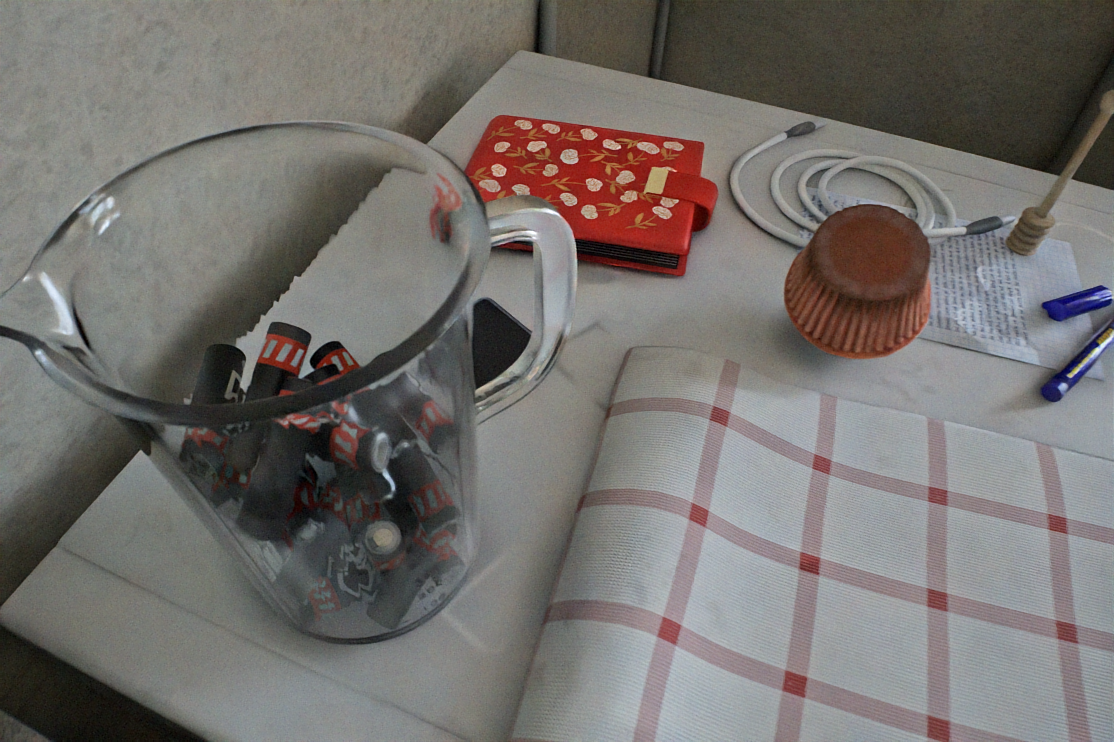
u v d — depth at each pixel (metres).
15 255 0.310
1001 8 1.046
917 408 0.377
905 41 1.131
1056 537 0.322
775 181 0.495
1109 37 1.015
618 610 0.276
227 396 0.239
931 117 1.199
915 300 0.346
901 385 0.387
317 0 0.442
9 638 0.367
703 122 0.551
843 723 0.269
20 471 0.346
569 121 0.546
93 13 0.308
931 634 0.293
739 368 0.370
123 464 0.410
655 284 0.432
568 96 0.570
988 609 0.300
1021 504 0.333
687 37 1.263
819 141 0.539
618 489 0.318
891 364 0.396
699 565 0.298
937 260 0.453
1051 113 1.120
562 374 0.385
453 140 0.526
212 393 0.236
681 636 0.278
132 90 0.340
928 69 1.148
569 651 0.269
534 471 0.346
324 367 0.249
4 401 0.326
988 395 0.384
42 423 0.350
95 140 0.330
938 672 0.283
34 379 0.338
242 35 0.394
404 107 0.577
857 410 0.370
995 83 1.122
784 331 0.410
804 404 0.366
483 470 0.346
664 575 0.288
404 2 0.530
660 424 0.338
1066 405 0.381
